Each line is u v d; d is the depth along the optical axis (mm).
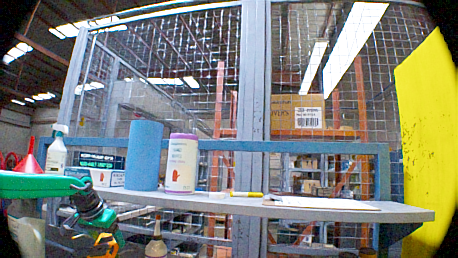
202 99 17606
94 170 780
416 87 661
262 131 1013
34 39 10563
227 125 6498
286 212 539
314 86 11317
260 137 1010
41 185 363
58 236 1006
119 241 557
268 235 984
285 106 1154
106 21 9093
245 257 931
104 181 765
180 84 16552
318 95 1124
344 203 617
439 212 514
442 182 519
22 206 844
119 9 8292
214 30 9306
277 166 5980
